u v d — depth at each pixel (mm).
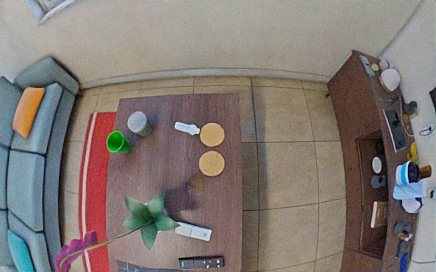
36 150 749
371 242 618
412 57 476
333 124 1182
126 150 662
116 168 676
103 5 613
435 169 346
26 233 540
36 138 761
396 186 484
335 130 1166
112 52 992
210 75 1326
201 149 693
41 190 738
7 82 631
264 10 733
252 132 1180
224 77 1324
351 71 827
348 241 751
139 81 1346
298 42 928
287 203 1024
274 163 1110
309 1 617
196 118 735
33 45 651
